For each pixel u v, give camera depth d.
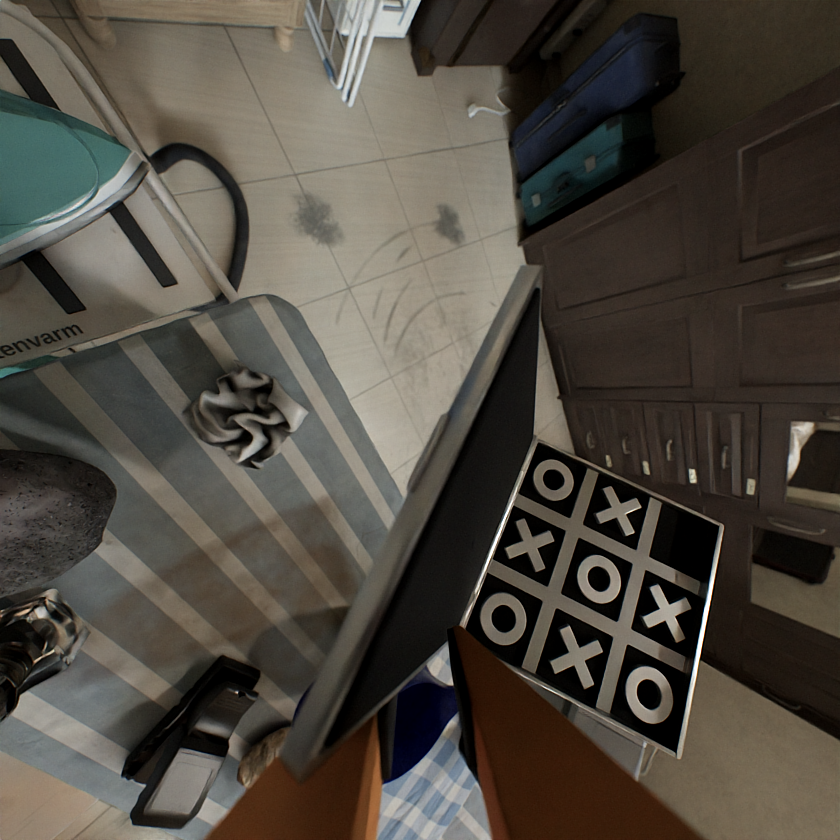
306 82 1.032
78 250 0.220
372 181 1.190
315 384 0.310
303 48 1.016
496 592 0.131
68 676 0.235
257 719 0.316
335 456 0.329
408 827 0.454
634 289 1.333
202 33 0.879
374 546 0.369
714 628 2.047
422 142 1.285
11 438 0.206
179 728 0.249
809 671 1.691
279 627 0.318
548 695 1.355
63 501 0.180
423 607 0.060
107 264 0.229
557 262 1.518
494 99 1.460
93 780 0.250
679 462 1.587
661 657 0.127
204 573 0.276
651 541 0.140
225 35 0.906
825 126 0.803
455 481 0.054
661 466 1.676
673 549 0.141
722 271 1.091
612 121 1.159
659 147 1.466
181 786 0.232
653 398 1.511
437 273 1.399
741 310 1.112
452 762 0.492
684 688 0.123
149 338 0.238
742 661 2.023
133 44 0.809
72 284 0.221
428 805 0.473
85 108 0.215
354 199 1.161
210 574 0.278
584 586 0.132
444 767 0.483
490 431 0.064
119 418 0.234
